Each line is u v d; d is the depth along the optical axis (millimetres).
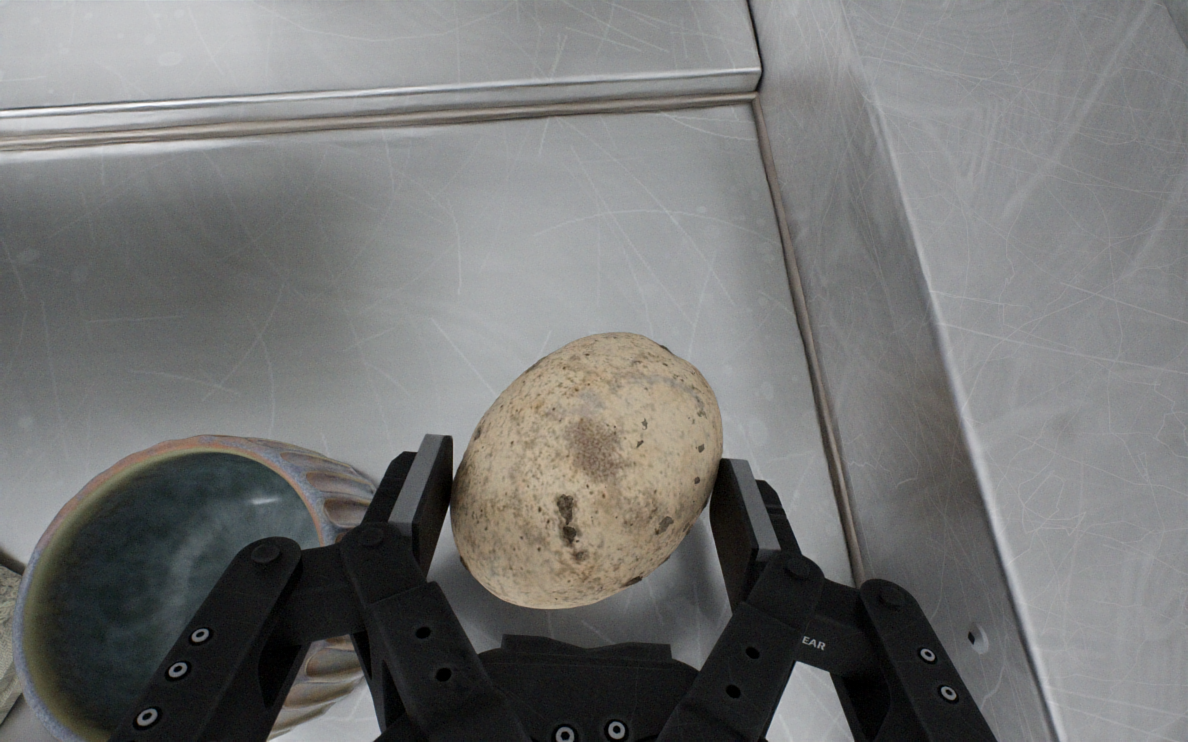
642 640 197
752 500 156
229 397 217
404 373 221
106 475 156
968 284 156
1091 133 172
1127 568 136
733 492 160
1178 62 181
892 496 180
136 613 180
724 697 101
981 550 142
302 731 186
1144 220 164
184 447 159
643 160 253
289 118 249
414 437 214
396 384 220
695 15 258
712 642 197
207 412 215
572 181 249
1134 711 127
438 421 216
